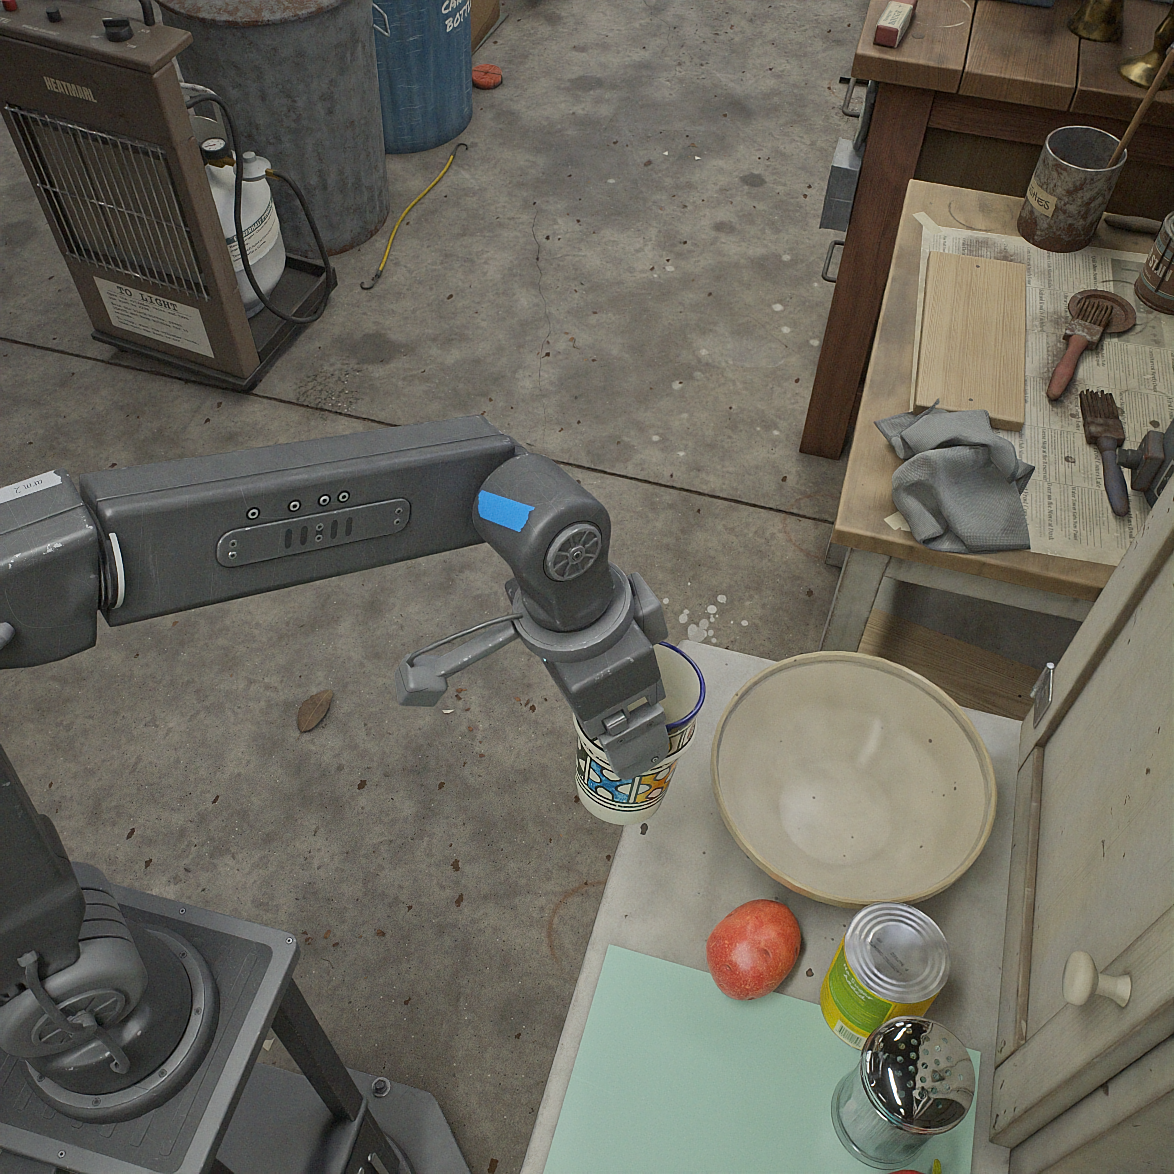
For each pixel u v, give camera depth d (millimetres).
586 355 2609
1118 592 844
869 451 1336
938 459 1246
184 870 1867
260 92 2446
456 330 2657
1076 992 639
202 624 2158
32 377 2553
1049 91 1676
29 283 2746
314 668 2101
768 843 964
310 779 1967
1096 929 740
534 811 1934
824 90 3280
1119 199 1871
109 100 2005
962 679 1793
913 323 1471
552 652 647
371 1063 1691
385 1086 1618
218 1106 802
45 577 480
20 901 619
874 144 1859
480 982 1763
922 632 1846
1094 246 1568
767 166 3055
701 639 2146
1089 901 766
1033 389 1399
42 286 2740
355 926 1814
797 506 2343
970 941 944
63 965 673
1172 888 633
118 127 2046
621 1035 895
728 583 2225
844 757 1034
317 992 1752
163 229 2226
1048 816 914
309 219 2344
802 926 951
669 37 3450
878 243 1996
